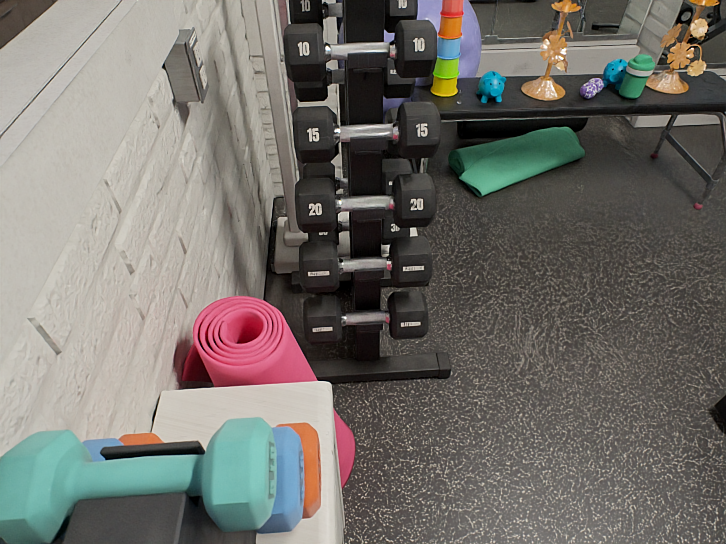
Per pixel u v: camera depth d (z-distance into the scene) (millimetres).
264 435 348
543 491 1215
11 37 534
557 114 1739
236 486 320
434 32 807
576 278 1733
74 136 449
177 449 364
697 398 1393
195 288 905
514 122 2331
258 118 1778
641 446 1294
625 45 2402
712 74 1900
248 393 689
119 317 596
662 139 2208
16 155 370
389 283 1689
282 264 1709
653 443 1300
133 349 630
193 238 904
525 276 1743
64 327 467
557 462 1266
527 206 2029
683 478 1234
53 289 454
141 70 616
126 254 612
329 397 690
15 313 355
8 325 347
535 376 1450
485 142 2392
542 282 1721
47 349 449
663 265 1775
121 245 600
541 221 1959
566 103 1742
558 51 1656
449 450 1292
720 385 1422
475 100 1765
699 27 1658
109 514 322
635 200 2051
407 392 1416
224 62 1260
